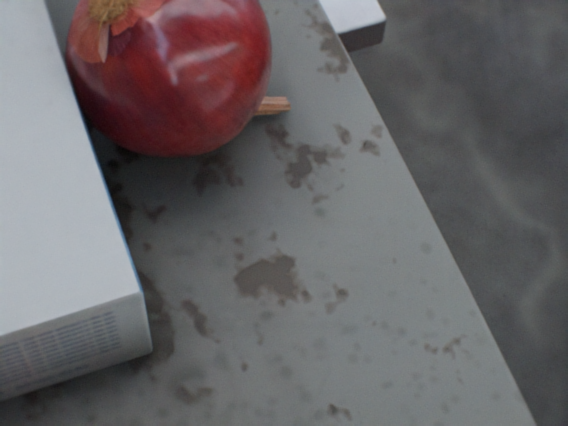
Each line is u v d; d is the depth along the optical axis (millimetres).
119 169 451
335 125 464
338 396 410
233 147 457
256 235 439
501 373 416
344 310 426
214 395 408
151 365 413
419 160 1993
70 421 402
